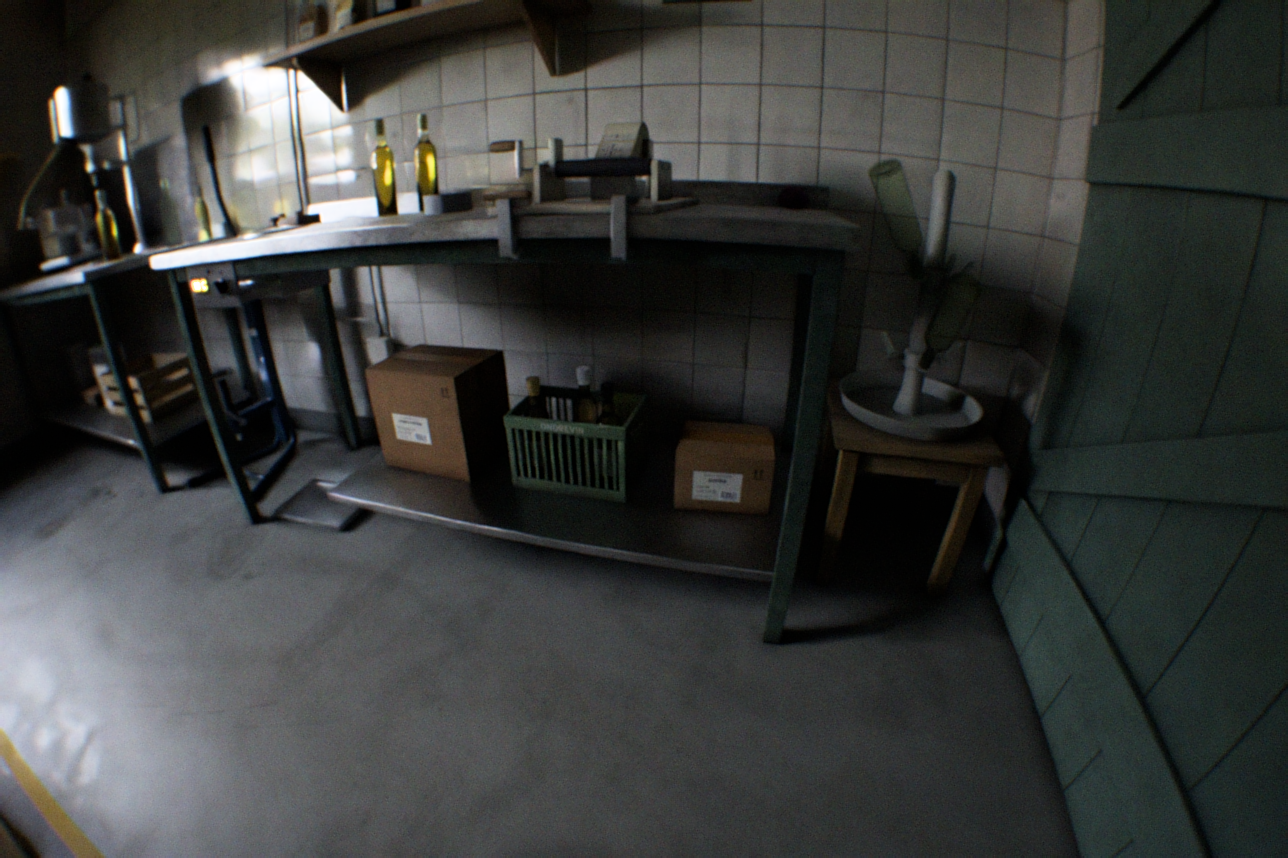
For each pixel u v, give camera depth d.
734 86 1.163
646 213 0.752
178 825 0.605
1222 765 0.377
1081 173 0.918
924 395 1.277
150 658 0.918
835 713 0.924
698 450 1.167
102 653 0.894
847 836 0.699
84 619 0.973
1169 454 0.590
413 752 0.833
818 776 0.805
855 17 1.017
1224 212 0.474
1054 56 0.920
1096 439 0.816
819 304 0.767
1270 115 0.346
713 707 0.952
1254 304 0.435
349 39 1.108
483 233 0.812
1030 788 0.718
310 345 1.846
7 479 1.555
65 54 1.496
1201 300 0.539
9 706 0.678
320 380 1.910
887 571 1.296
